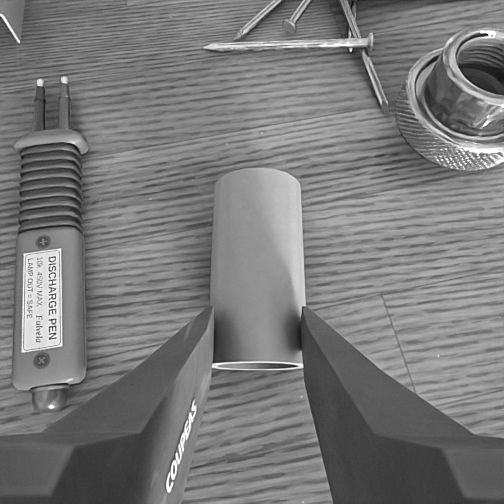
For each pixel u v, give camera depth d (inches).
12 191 6.61
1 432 5.40
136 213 6.51
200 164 6.84
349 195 6.68
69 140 6.42
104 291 6.07
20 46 7.64
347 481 3.32
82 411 2.94
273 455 5.35
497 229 6.51
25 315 5.43
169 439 3.31
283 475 5.28
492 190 6.75
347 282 6.17
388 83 7.48
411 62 7.66
